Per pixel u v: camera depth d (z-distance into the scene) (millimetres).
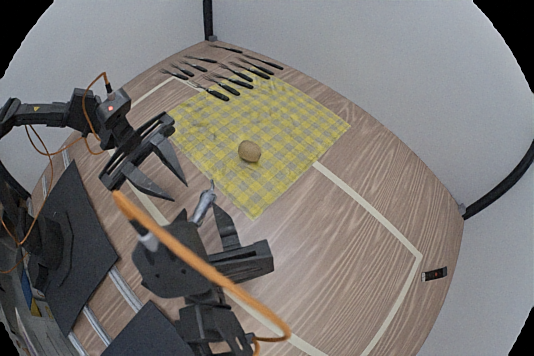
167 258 115
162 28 490
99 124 246
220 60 618
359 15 306
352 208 424
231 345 139
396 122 501
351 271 371
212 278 74
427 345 269
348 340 313
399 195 449
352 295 351
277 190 426
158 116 275
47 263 225
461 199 441
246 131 480
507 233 165
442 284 357
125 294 298
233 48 665
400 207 436
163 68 598
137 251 109
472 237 354
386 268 375
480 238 306
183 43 636
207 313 151
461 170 390
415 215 431
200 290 129
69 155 428
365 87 495
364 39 366
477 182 346
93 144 447
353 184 448
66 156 403
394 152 505
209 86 548
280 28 501
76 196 354
